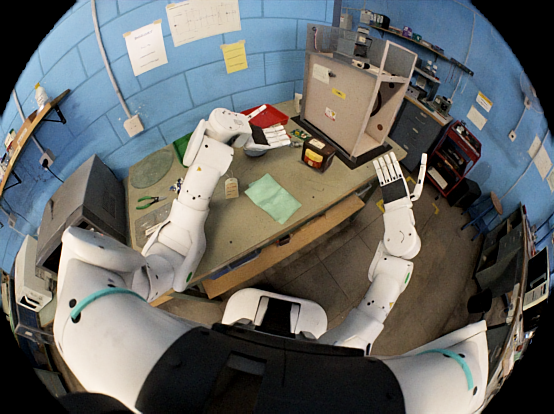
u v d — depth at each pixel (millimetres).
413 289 1100
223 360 60
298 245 1032
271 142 557
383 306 300
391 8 794
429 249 1264
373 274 371
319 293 1157
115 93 418
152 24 283
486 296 729
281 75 802
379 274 354
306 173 651
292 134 773
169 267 330
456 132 916
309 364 67
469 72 595
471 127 1000
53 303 326
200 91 666
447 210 1477
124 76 392
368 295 338
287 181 632
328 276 1217
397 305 1054
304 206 578
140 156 723
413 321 962
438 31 563
